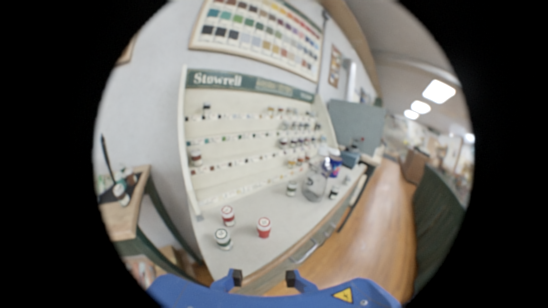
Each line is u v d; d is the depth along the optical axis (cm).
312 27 58.3
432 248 35.4
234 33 35.0
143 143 28.2
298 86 75.3
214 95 42.5
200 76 34.3
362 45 97.4
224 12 25.6
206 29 26.4
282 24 45.7
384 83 254.9
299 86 75.8
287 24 47.3
